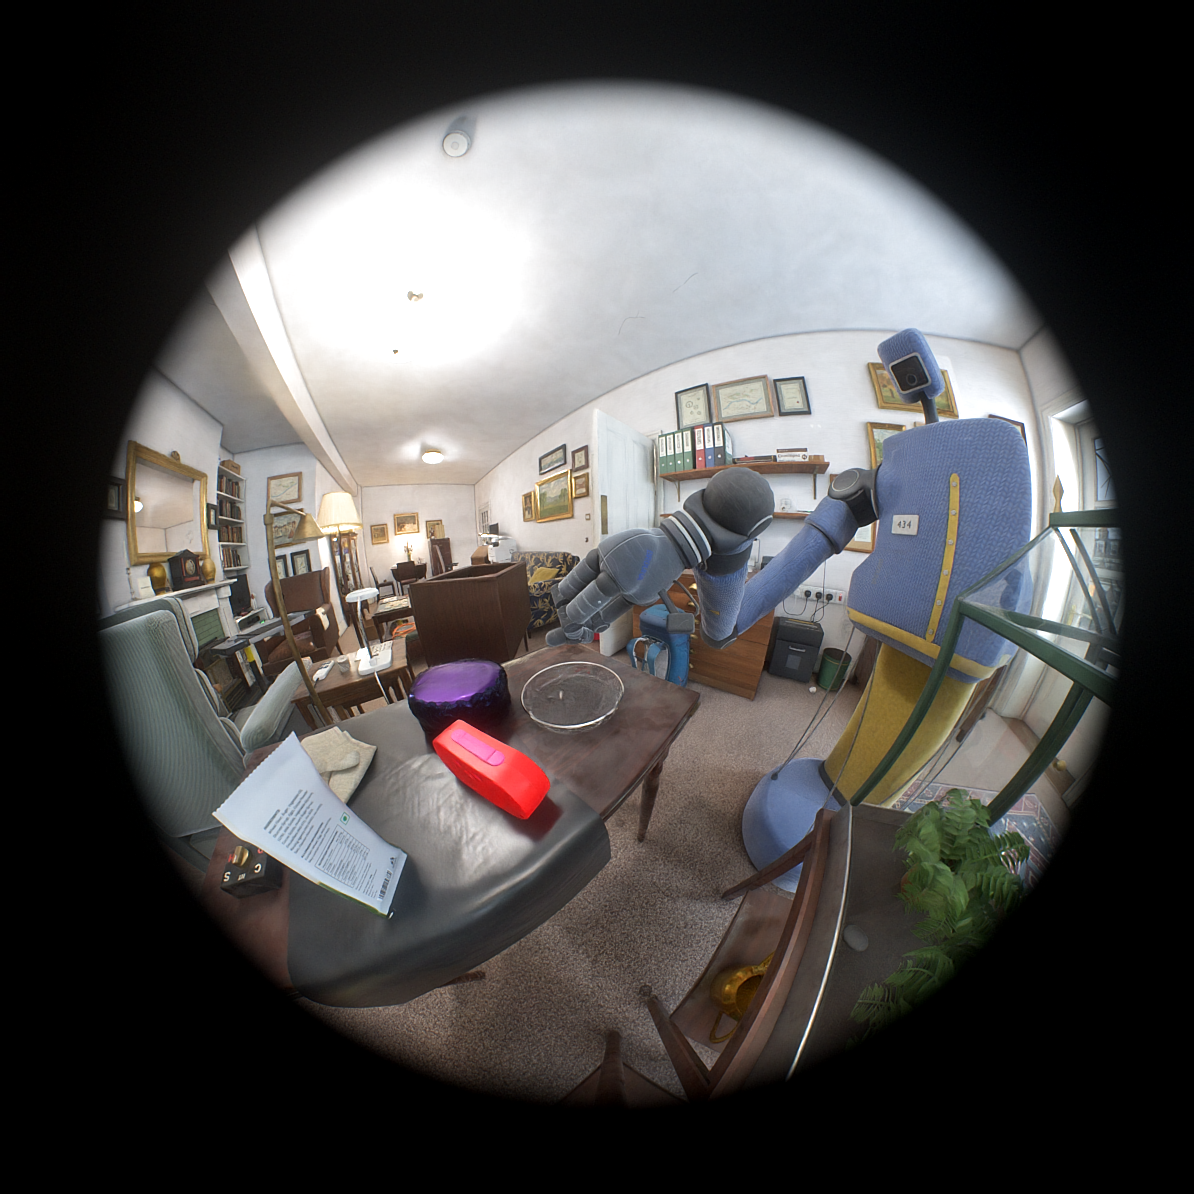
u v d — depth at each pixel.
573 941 0.214
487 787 0.173
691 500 0.215
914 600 0.211
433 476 4.241
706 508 0.213
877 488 0.278
